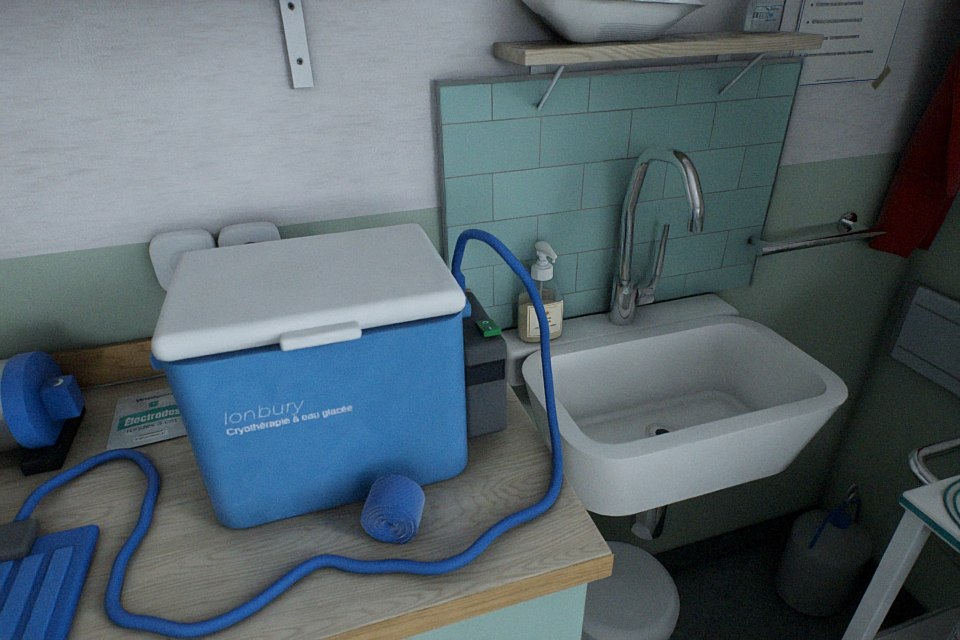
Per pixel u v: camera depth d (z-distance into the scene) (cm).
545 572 56.6
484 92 81.4
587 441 76.8
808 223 112.5
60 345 81.3
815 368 90.1
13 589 54.0
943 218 113.3
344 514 63.2
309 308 53.4
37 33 64.6
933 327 122.2
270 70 73.0
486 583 55.6
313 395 56.0
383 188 84.4
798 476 154.5
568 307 103.7
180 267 61.9
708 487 86.6
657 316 104.8
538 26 80.2
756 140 98.8
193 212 78.3
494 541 59.7
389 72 77.3
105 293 79.8
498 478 67.3
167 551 59.4
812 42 80.5
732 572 156.7
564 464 83.0
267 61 72.5
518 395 111.2
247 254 64.4
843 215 114.3
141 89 69.9
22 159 69.7
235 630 52.0
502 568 57.0
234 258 63.5
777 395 95.7
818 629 142.6
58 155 70.6
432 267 60.6
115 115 70.4
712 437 77.1
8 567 56.2
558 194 92.4
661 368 101.5
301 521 62.4
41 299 77.7
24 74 65.9
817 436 148.2
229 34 70.0
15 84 66.1
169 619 53.0
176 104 71.7
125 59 68.1
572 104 86.0
